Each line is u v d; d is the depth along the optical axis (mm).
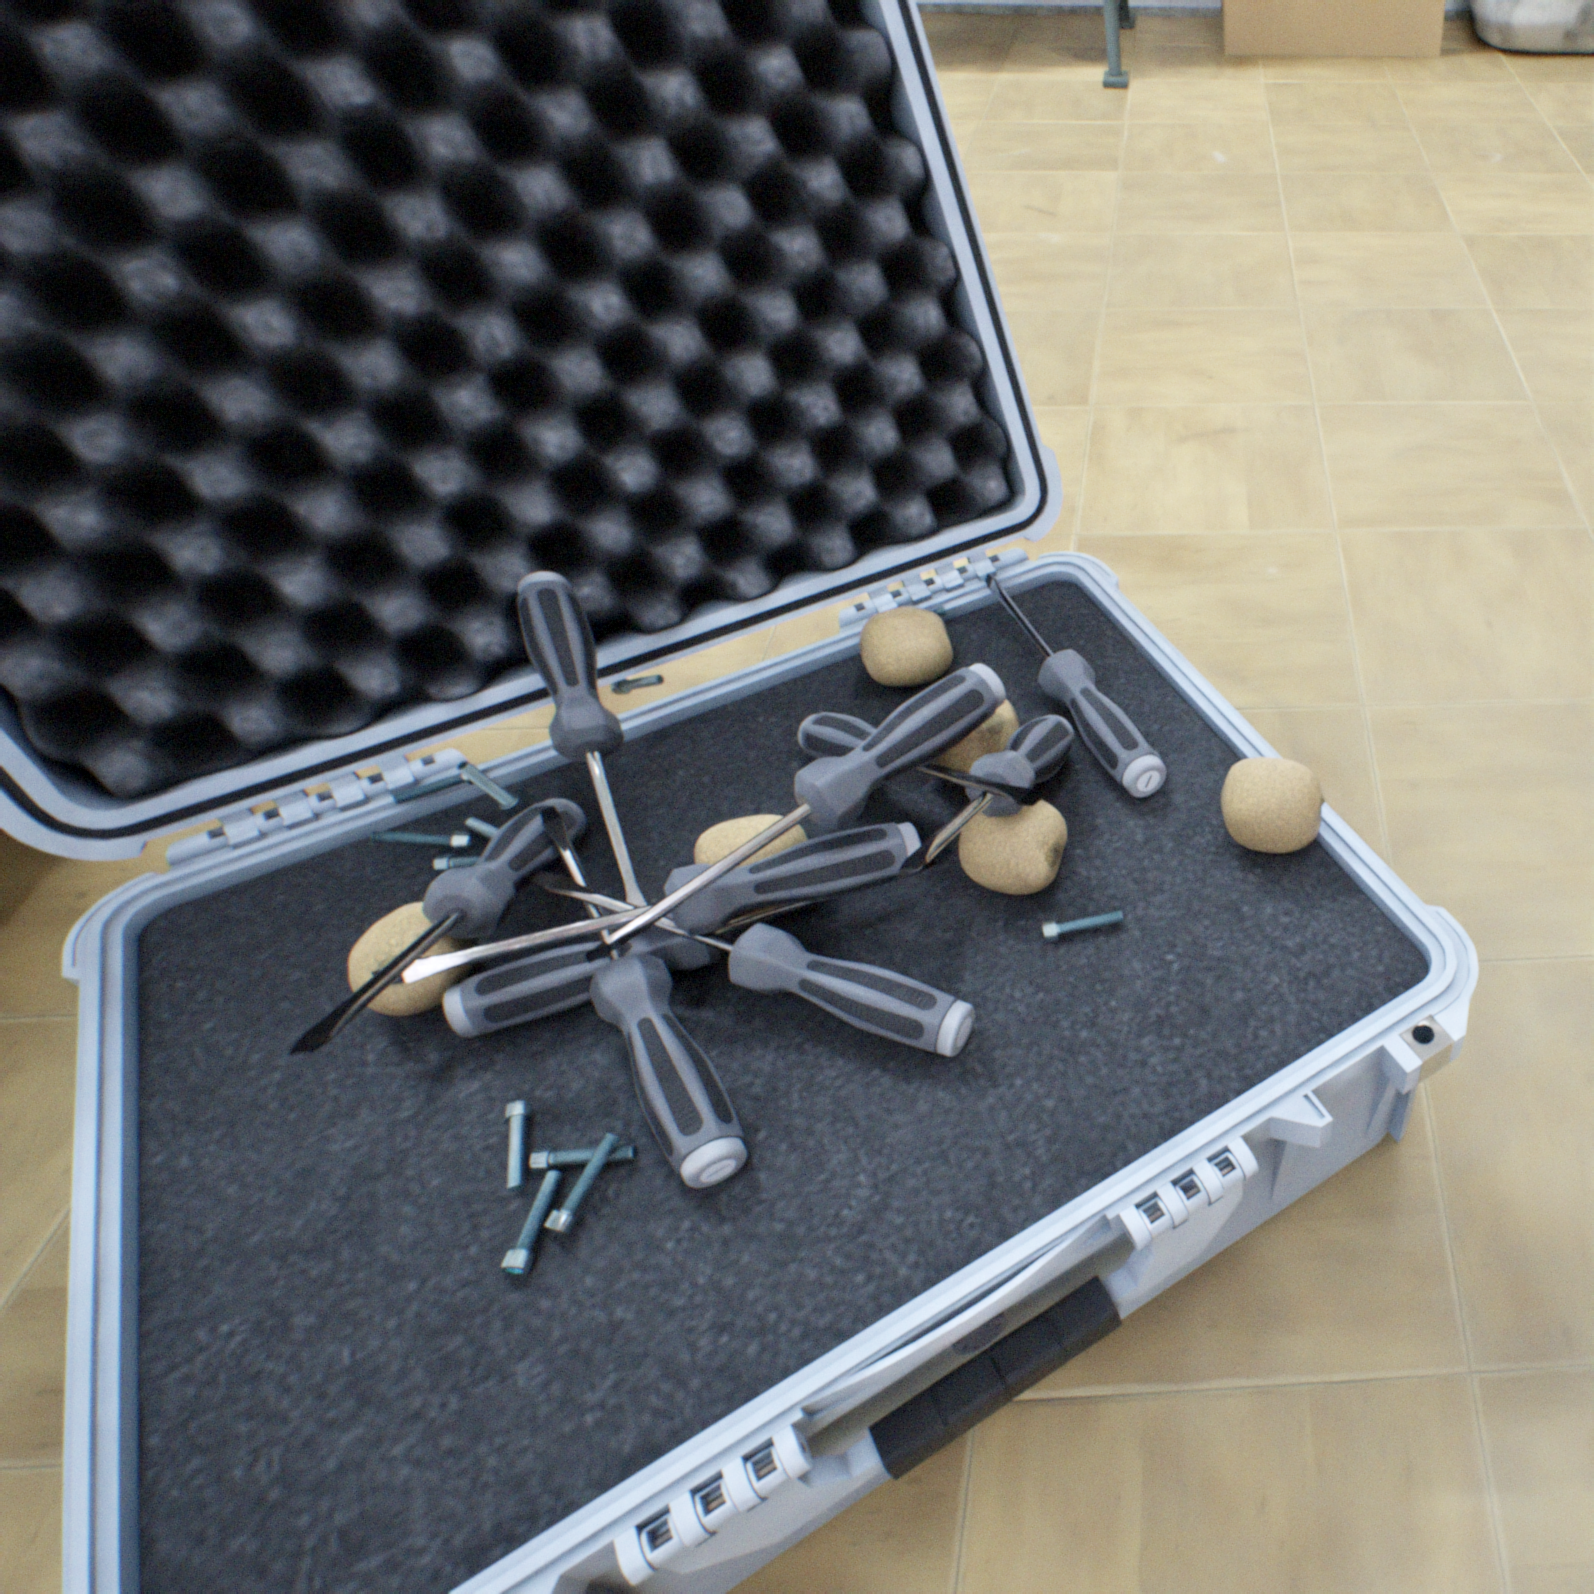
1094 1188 417
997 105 1825
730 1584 449
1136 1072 458
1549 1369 526
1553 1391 518
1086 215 1504
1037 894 519
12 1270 540
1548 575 962
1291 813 509
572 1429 363
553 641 518
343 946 489
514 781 560
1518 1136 607
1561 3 2022
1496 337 1278
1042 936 503
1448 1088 626
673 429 565
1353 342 1259
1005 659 633
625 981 438
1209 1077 457
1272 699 844
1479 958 685
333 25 464
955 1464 493
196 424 487
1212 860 536
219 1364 374
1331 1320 539
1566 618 921
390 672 529
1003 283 1348
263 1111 436
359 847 528
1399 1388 518
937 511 674
